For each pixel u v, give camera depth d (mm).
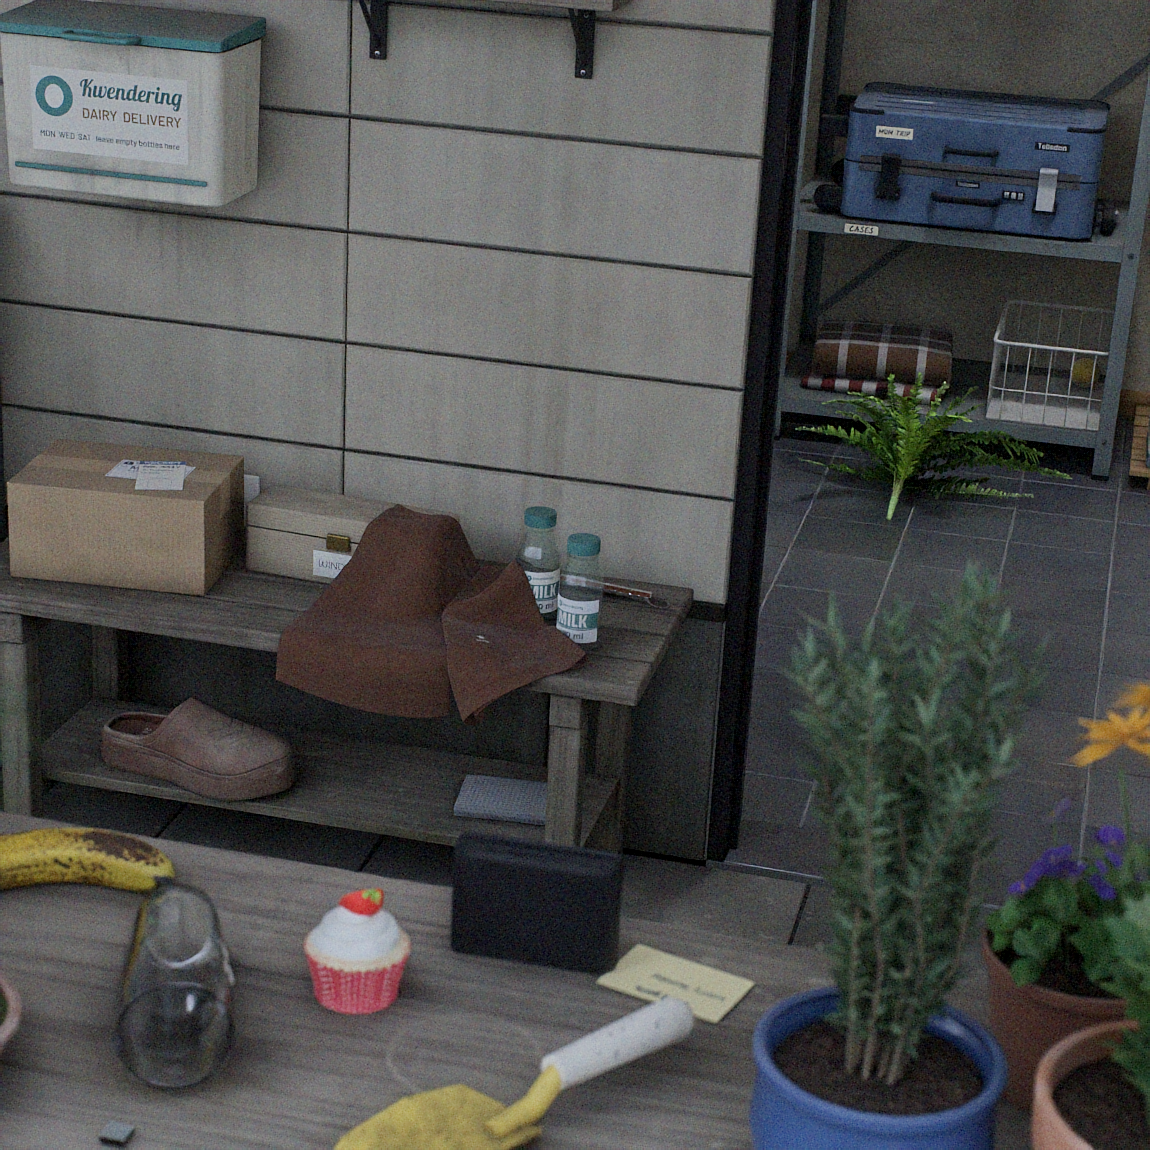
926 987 1283
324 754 3252
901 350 5128
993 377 5142
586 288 3084
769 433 3146
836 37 5316
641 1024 1478
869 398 4898
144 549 3040
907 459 4748
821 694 1196
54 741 3248
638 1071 1501
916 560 4516
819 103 5379
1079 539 4673
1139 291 5347
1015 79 5256
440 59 3029
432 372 3178
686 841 3326
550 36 2984
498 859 1591
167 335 3256
